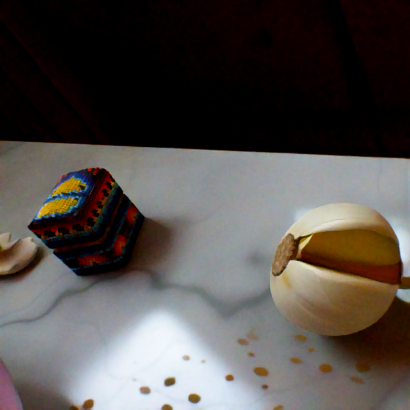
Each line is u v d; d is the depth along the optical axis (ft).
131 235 0.967
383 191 0.827
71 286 0.930
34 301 0.933
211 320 0.722
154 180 1.179
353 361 0.582
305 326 0.557
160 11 2.410
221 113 2.803
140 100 3.143
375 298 0.515
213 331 0.703
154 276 0.862
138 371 0.691
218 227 0.916
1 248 1.078
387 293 0.524
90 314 0.838
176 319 0.751
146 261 0.909
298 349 0.624
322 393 0.562
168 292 0.811
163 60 2.698
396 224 0.749
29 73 3.093
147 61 2.782
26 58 3.064
